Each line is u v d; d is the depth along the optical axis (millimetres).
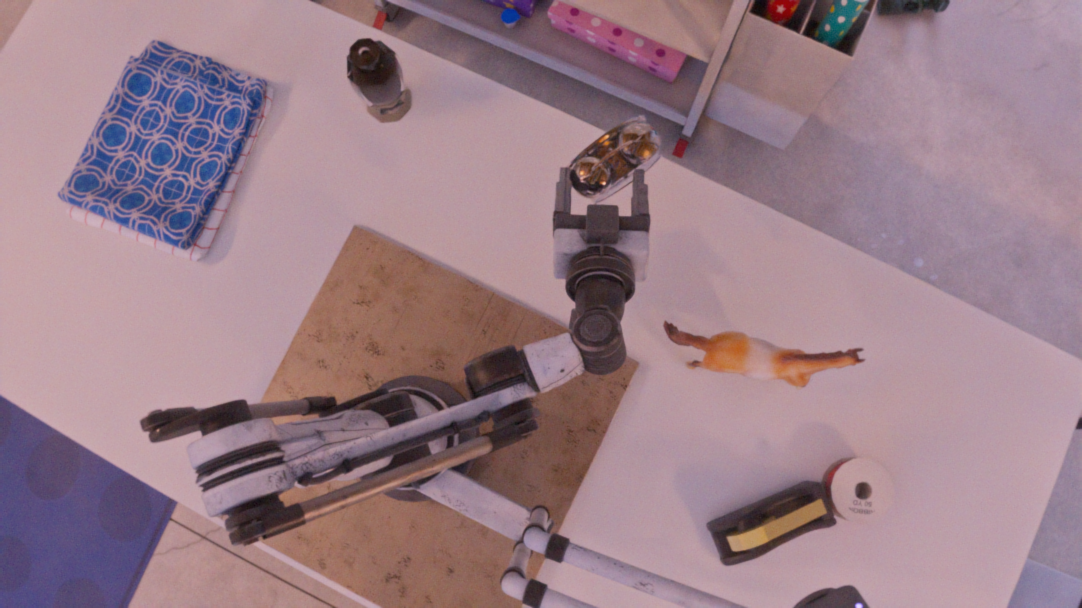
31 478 1743
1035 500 1029
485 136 1127
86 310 1093
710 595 659
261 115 1123
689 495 1039
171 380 1075
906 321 1073
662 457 1048
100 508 1738
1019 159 1853
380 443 647
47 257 1108
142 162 1111
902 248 1820
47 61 1162
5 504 1730
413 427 665
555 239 800
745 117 1675
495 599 1006
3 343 1087
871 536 1026
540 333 1063
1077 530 1702
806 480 1040
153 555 1725
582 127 1127
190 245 1081
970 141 1862
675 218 1103
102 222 1092
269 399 1053
